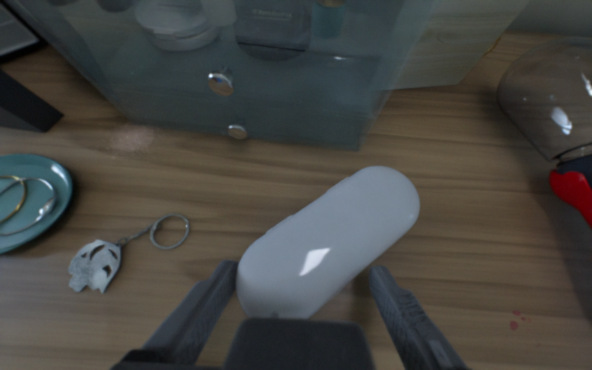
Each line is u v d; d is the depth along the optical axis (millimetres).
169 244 166
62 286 150
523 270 174
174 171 193
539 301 164
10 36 231
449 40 209
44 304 145
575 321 160
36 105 191
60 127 206
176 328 85
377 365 141
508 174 214
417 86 259
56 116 206
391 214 146
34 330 138
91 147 199
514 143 232
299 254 130
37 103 191
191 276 157
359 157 212
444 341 84
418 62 227
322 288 125
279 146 212
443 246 178
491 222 190
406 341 91
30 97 185
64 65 242
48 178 179
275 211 183
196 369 59
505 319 157
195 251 165
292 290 122
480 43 218
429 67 236
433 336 86
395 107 245
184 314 93
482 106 254
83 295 148
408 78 245
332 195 153
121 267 157
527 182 211
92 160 193
